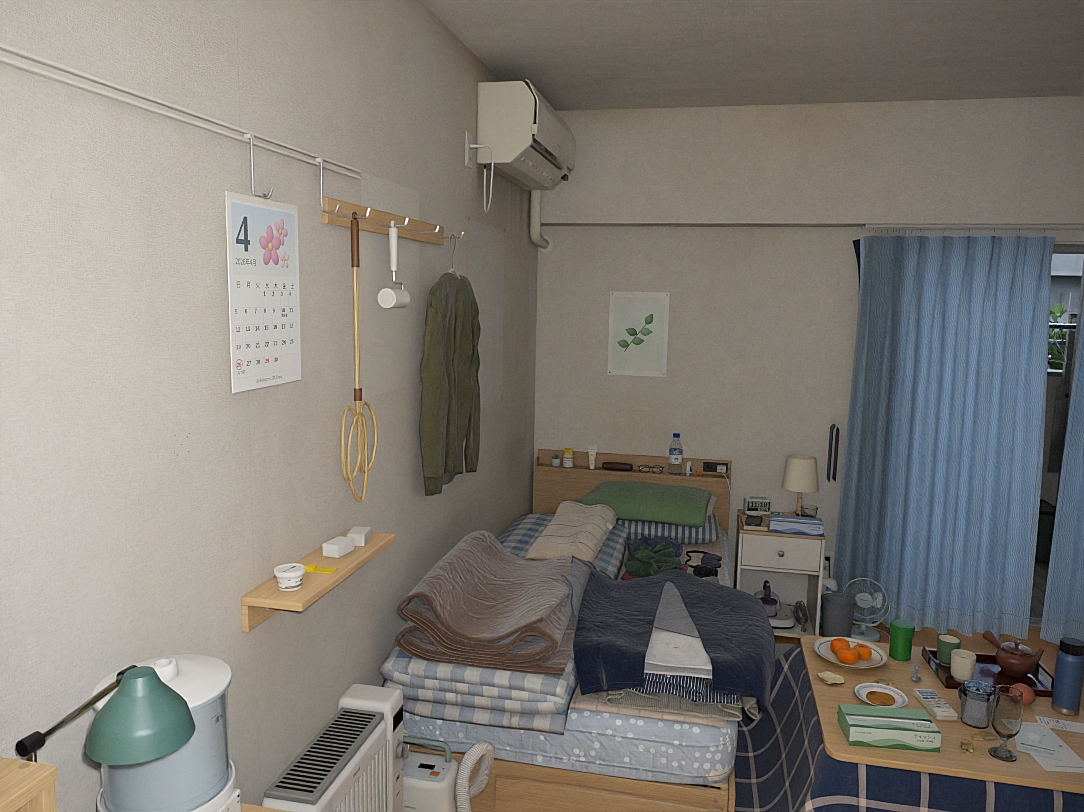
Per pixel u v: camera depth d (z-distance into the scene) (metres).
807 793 2.154
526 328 3.935
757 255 3.873
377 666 2.319
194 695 1.133
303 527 1.853
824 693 2.379
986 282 3.519
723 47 2.789
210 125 1.441
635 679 2.149
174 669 1.169
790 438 3.952
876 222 3.577
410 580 2.546
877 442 3.692
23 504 1.093
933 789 2.017
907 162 3.520
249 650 1.657
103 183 1.205
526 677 2.128
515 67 3.088
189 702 1.118
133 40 1.252
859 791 2.052
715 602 2.549
